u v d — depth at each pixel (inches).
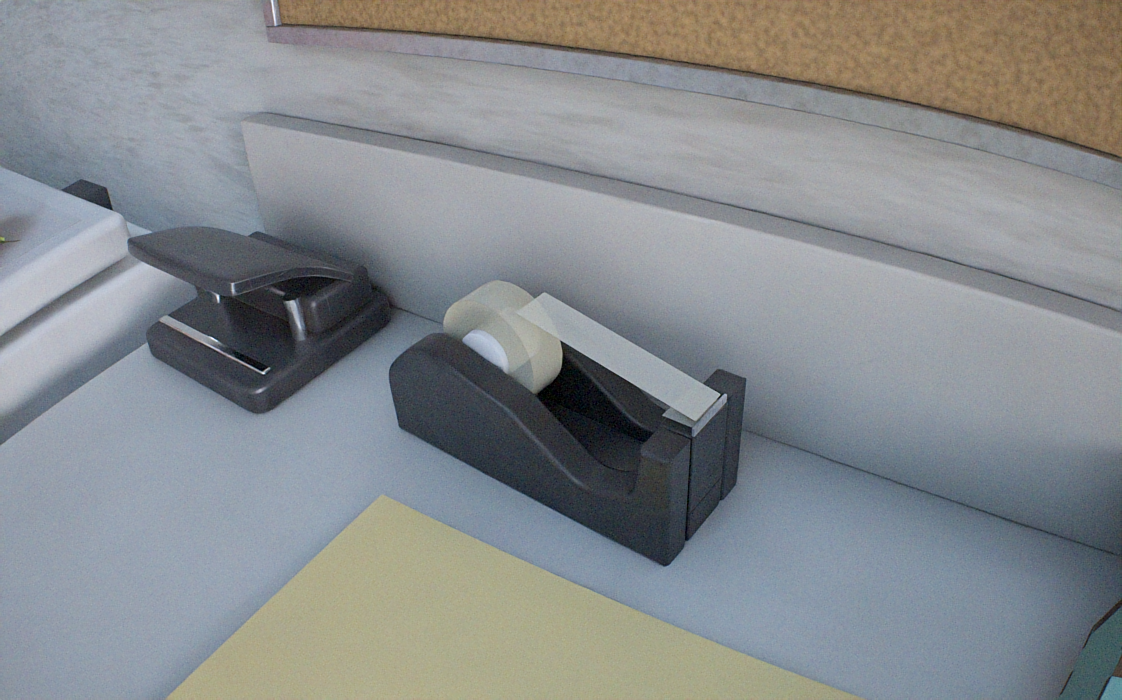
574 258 15.17
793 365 13.64
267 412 15.98
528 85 14.76
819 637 11.18
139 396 16.54
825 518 13.09
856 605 11.59
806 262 12.55
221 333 17.28
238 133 20.54
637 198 13.94
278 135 18.30
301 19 16.45
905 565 12.12
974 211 11.38
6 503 13.67
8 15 26.77
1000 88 9.85
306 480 14.33
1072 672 7.99
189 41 19.88
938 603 11.44
